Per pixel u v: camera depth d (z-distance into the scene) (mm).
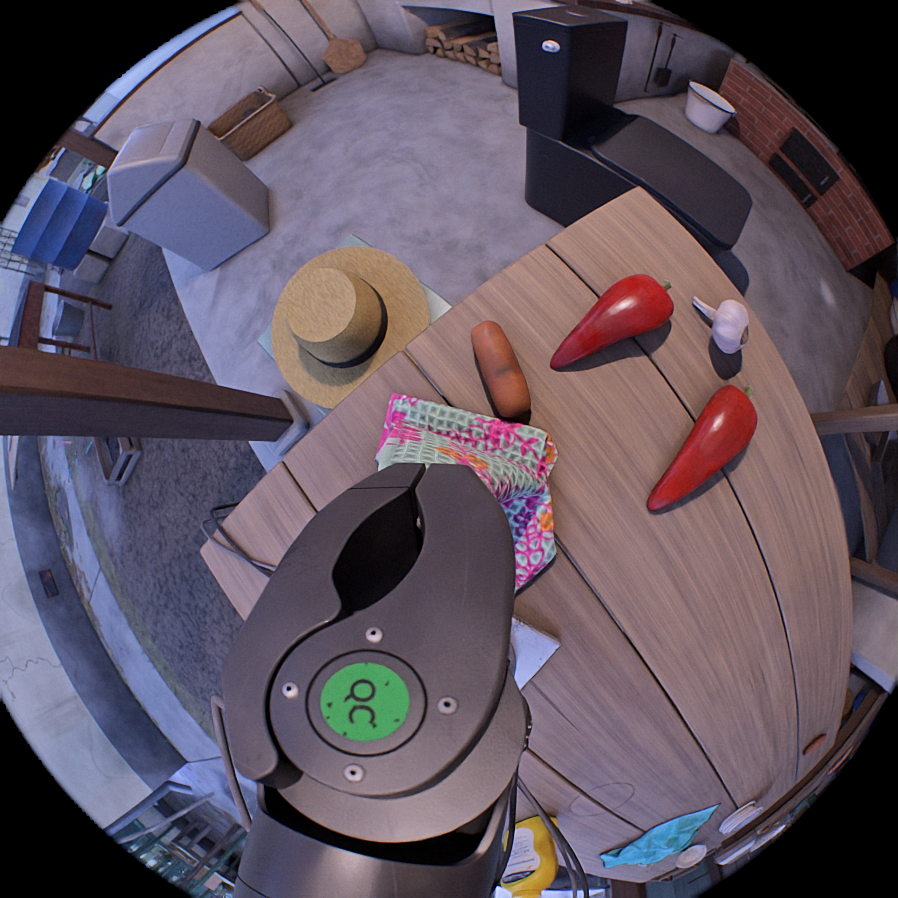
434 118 1075
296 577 87
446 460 196
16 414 224
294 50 818
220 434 840
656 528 309
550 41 284
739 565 292
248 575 379
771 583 288
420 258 1102
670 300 274
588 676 321
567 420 321
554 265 317
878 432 550
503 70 902
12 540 1060
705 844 255
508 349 305
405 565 135
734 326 245
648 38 367
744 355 285
